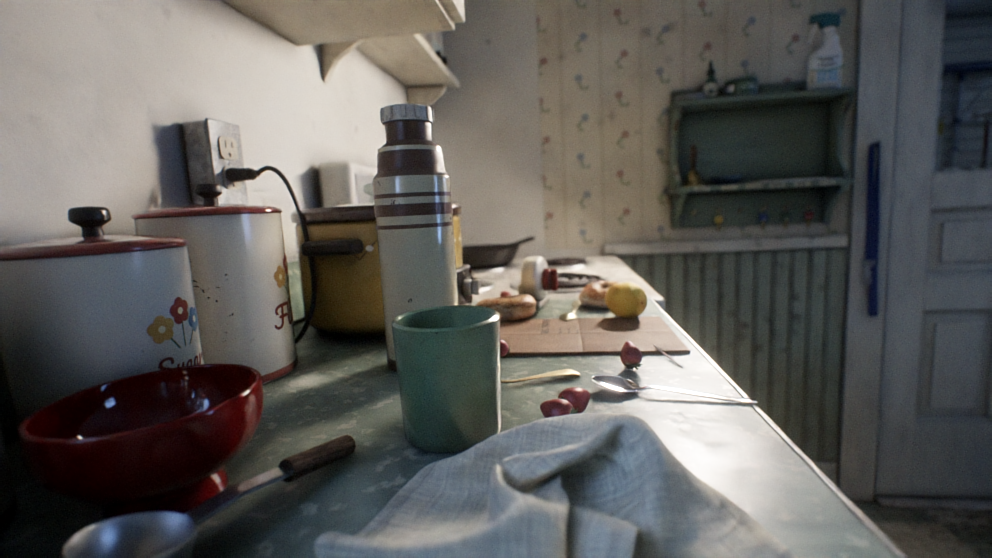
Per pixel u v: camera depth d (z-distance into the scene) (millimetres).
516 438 311
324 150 980
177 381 347
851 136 1529
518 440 310
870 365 1602
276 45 823
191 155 607
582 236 1678
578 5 1574
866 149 1512
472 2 1615
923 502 1640
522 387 461
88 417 308
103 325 330
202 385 351
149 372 340
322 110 977
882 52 1469
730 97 1449
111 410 321
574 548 223
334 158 1023
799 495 275
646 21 1556
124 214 525
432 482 302
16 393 329
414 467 326
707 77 1511
